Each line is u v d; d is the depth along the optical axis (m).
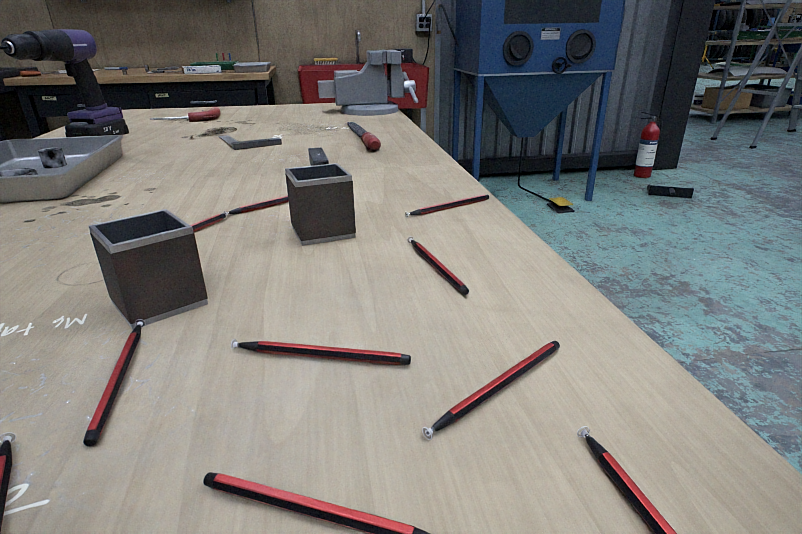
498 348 0.389
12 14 3.132
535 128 3.497
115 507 0.264
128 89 2.829
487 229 0.617
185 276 0.435
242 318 0.435
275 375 0.362
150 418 0.324
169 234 0.415
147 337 0.410
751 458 0.288
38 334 0.417
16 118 3.371
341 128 1.248
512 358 0.377
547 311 0.438
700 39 3.894
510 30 3.010
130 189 0.794
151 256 0.411
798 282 2.420
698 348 1.941
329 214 0.575
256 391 0.347
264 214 0.679
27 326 0.428
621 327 0.414
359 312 0.441
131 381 0.357
